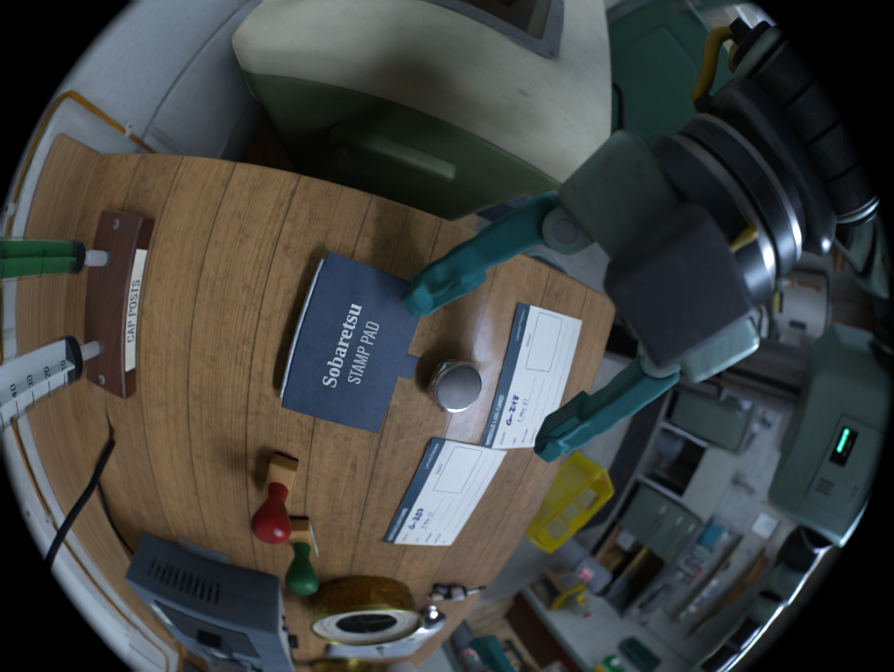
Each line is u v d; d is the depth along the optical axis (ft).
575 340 0.796
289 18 0.288
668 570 4.154
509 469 0.811
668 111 2.549
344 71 0.446
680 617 3.261
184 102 0.498
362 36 0.368
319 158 1.048
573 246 0.305
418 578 0.800
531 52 0.496
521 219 0.333
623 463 6.190
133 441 0.410
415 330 0.589
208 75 0.520
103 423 0.358
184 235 0.416
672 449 5.968
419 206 1.501
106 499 0.343
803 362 0.647
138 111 0.294
